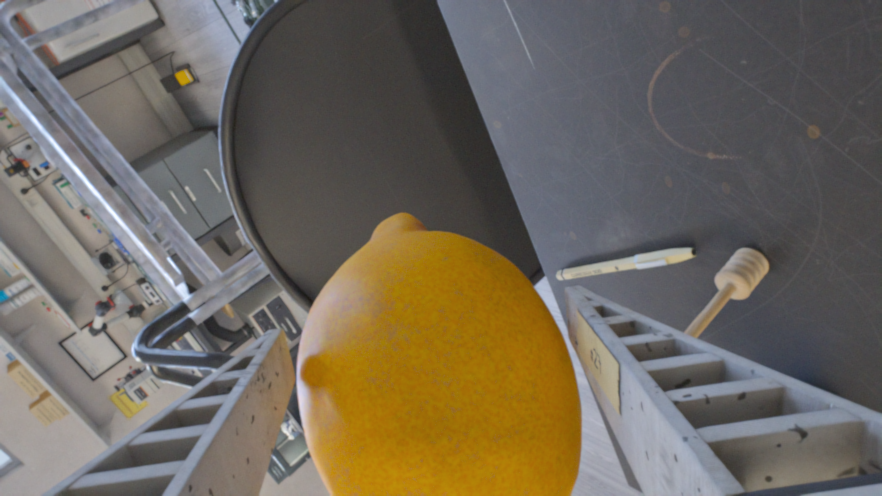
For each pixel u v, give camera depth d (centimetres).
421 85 74.9
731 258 35.8
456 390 13.4
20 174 315.3
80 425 375.2
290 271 75.5
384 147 75.4
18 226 340.7
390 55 72.0
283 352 15.1
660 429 9.3
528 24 37.3
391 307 14.2
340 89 71.0
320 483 489.0
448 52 74.9
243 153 68.3
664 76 32.6
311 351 15.2
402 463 13.2
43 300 353.3
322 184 74.0
